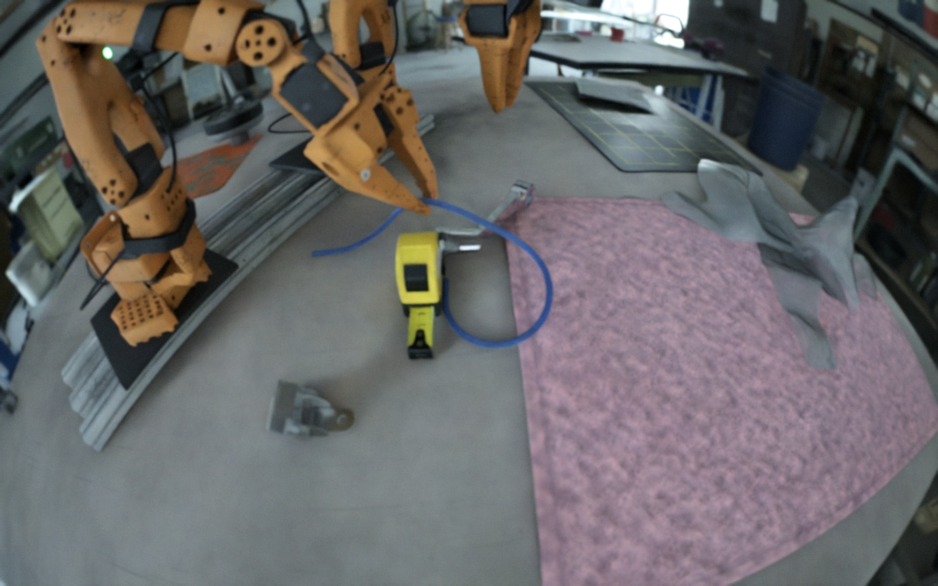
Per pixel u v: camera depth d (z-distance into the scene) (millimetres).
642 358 221
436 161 427
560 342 232
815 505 128
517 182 327
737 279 270
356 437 192
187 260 203
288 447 185
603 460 176
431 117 496
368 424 199
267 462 177
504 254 301
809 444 158
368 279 284
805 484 140
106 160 121
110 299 238
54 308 265
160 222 171
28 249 539
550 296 238
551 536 149
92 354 210
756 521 134
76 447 151
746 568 117
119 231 196
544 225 322
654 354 222
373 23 297
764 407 184
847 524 111
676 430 183
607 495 162
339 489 170
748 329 231
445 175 400
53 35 53
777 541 121
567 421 194
